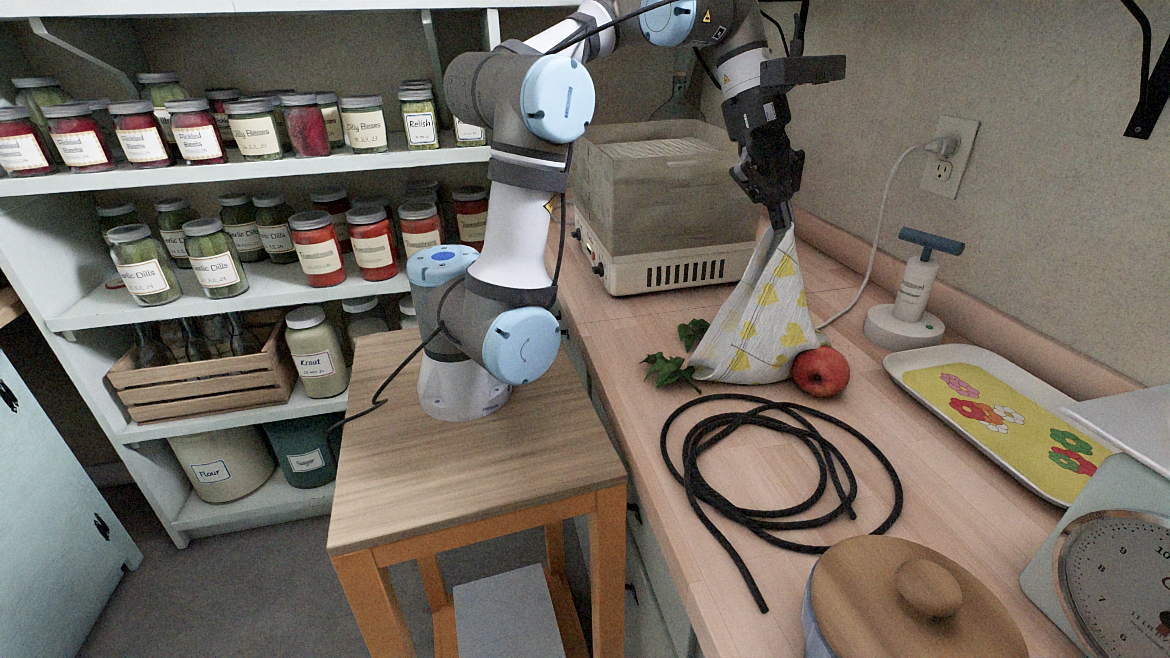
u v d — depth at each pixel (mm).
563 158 518
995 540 495
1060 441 602
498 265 530
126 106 1043
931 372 724
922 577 334
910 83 857
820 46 1054
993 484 554
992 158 740
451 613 1200
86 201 1329
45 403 1592
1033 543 491
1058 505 517
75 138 1047
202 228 1166
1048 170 671
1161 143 558
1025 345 713
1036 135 679
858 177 1000
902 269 903
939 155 815
